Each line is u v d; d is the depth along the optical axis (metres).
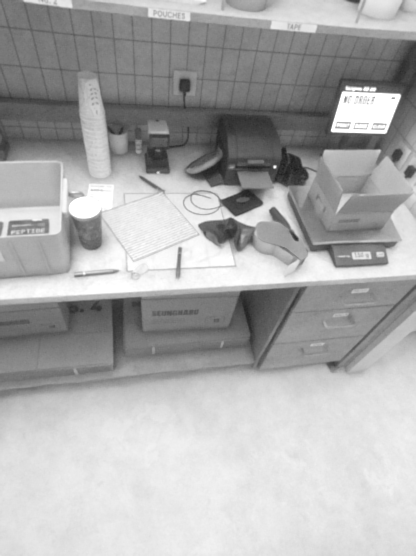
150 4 0.825
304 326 1.461
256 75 1.327
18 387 1.532
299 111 1.472
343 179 1.280
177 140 1.487
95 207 0.995
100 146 1.201
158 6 0.825
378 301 1.392
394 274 1.202
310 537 1.487
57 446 1.563
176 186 1.323
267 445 1.682
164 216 1.216
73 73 1.222
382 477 1.665
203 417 1.720
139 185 1.299
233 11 0.873
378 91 1.309
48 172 1.075
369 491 1.622
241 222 1.184
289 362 1.765
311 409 1.814
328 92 1.427
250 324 1.793
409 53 1.361
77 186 1.252
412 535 1.544
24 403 1.650
